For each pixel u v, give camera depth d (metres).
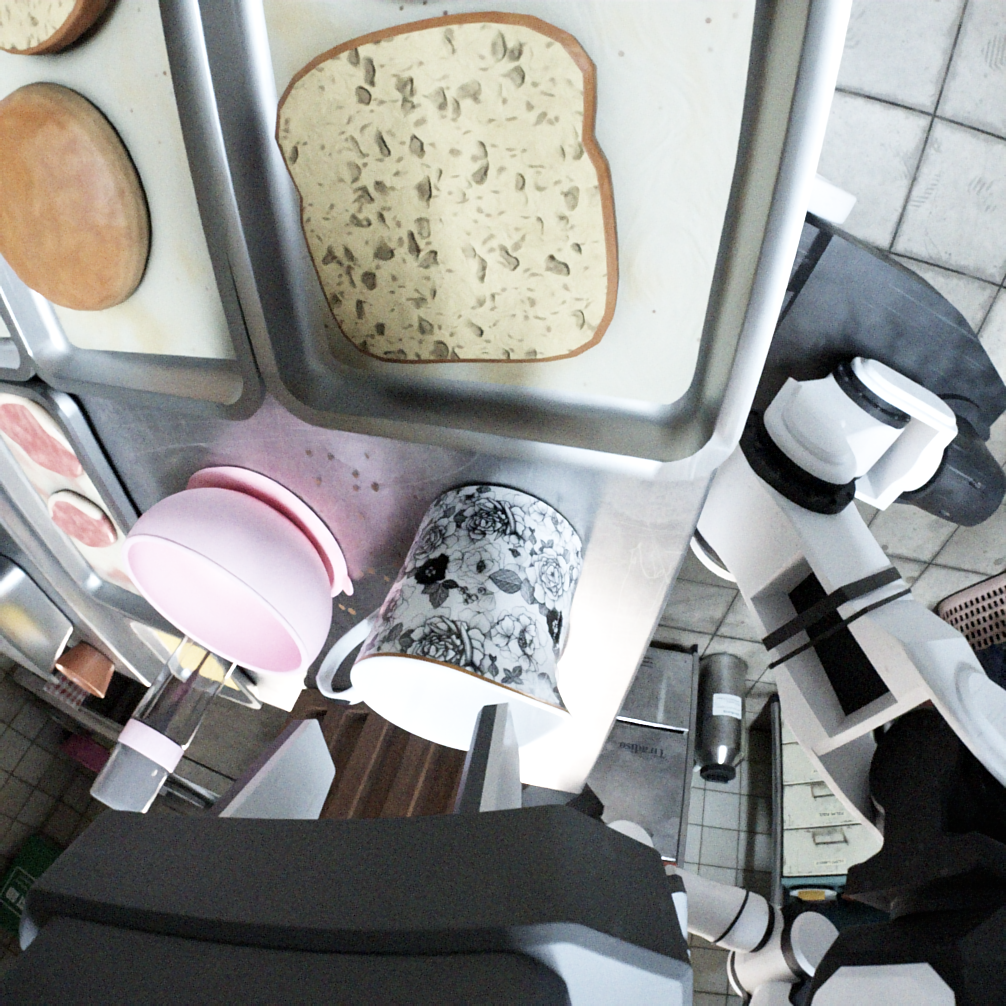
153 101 0.135
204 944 0.053
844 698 0.429
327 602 0.273
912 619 0.379
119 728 1.289
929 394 0.696
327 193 0.138
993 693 0.315
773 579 0.473
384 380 0.196
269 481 0.262
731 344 0.141
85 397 0.260
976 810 0.291
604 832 0.073
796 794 1.492
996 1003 0.166
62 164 0.135
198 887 0.061
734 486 0.503
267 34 0.117
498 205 0.131
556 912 0.054
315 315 0.185
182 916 0.056
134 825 0.074
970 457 0.679
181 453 0.270
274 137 0.130
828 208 0.629
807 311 0.759
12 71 0.130
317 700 0.445
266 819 0.077
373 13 0.111
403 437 0.191
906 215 0.734
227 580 0.323
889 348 0.753
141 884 0.061
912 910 0.273
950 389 0.761
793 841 1.386
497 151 0.121
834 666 0.445
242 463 0.261
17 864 1.316
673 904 0.065
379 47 0.107
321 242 0.150
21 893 1.248
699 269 0.142
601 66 0.111
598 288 0.141
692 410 0.171
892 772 0.366
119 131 0.144
